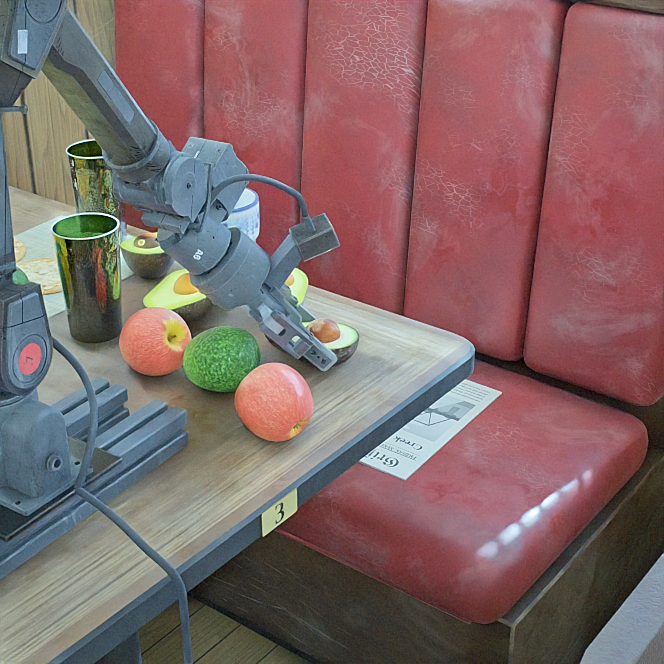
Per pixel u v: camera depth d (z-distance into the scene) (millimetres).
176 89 2112
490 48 1705
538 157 1721
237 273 1175
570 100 1653
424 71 1791
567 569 1609
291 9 1905
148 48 2124
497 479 1606
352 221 1957
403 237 1917
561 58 1651
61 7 886
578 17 1611
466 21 1716
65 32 923
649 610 628
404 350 1312
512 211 1765
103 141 1046
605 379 1754
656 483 1841
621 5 1576
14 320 921
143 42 2127
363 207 1934
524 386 1827
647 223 1638
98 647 919
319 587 1717
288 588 1764
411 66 1803
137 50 2142
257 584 1808
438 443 1677
